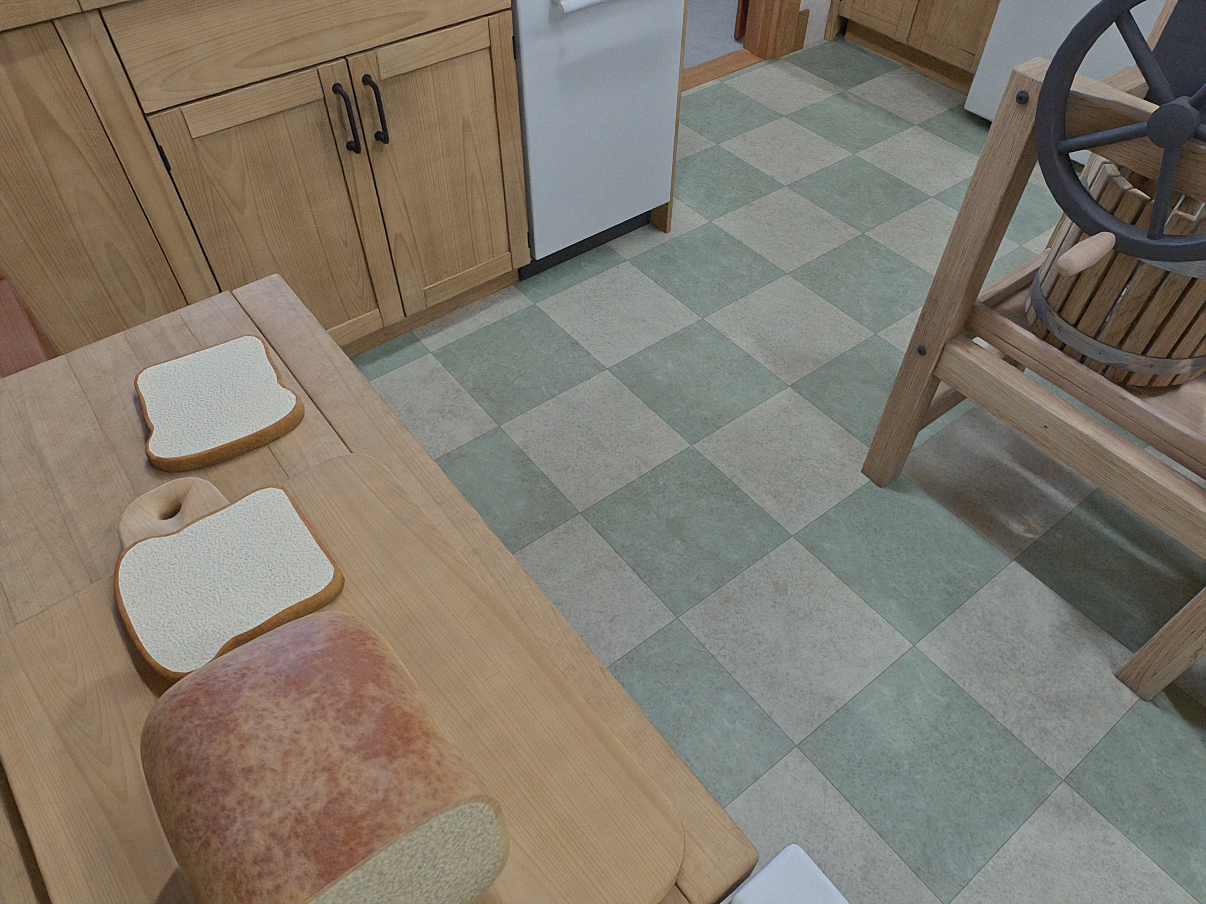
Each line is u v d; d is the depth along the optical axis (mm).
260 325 692
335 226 1679
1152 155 1031
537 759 437
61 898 393
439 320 2087
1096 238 1058
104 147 1327
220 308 706
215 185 1480
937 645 1508
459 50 1603
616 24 1775
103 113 1297
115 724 449
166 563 500
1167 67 1088
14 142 1248
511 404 1898
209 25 1313
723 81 2931
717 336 2053
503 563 540
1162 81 961
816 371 1973
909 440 1653
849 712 1424
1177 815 1316
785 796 1333
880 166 2569
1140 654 1399
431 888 347
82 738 443
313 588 489
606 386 1937
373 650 366
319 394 640
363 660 357
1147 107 1045
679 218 2382
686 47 3107
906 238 2324
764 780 1349
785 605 1560
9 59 1184
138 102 1329
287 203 1585
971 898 1238
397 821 303
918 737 1397
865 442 1827
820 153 2618
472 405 1895
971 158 2602
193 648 464
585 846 409
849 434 1842
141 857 405
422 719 344
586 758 438
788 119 2757
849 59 3048
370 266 1783
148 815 418
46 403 632
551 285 2180
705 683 1458
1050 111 1068
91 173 1339
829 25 3110
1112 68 2313
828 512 1702
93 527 557
